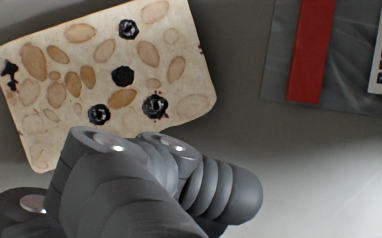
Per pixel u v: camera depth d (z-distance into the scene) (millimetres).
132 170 98
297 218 363
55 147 305
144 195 90
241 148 348
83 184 97
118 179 94
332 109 360
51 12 311
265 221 357
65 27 299
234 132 346
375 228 379
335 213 369
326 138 362
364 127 368
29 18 309
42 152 304
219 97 341
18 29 308
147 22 310
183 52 317
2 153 313
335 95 356
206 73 322
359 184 372
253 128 349
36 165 304
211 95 324
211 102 324
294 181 359
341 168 367
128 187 92
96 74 306
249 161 350
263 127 350
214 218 130
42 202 121
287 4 342
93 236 89
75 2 314
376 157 373
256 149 351
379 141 372
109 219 87
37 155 303
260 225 357
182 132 338
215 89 340
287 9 343
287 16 343
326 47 345
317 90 346
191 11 331
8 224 114
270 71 346
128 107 313
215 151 344
